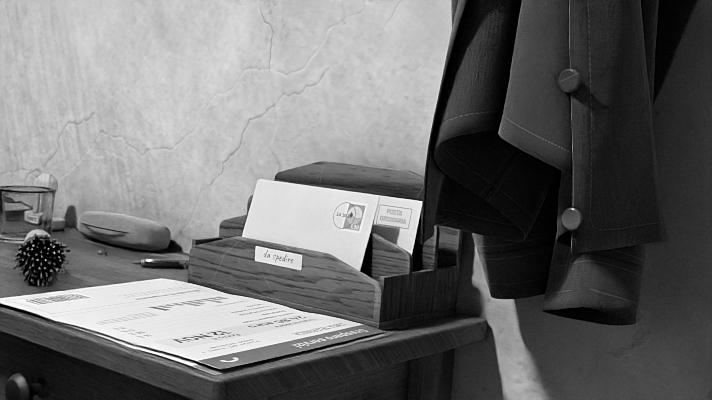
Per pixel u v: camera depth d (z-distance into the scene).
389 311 0.914
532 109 0.762
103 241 1.296
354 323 0.911
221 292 1.017
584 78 0.747
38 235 1.047
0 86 1.547
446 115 0.798
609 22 0.752
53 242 1.003
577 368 0.940
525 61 0.770
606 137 0.754
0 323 0.890
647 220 0.783
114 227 1.265
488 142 0.854
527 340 0.974
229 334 0.835
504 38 0.797
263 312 0.934
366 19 1.089
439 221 0.902
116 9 1.363
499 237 0.892
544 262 0.902
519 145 0.764
